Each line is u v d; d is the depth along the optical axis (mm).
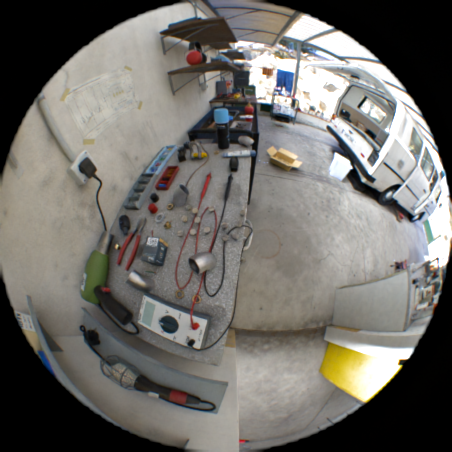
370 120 949
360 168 1125
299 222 1284
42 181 78
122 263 296
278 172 1646
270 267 1103
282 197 1444
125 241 312
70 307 148
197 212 338
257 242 1220
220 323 228
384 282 360
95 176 219
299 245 1171
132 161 400
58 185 134
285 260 1119
